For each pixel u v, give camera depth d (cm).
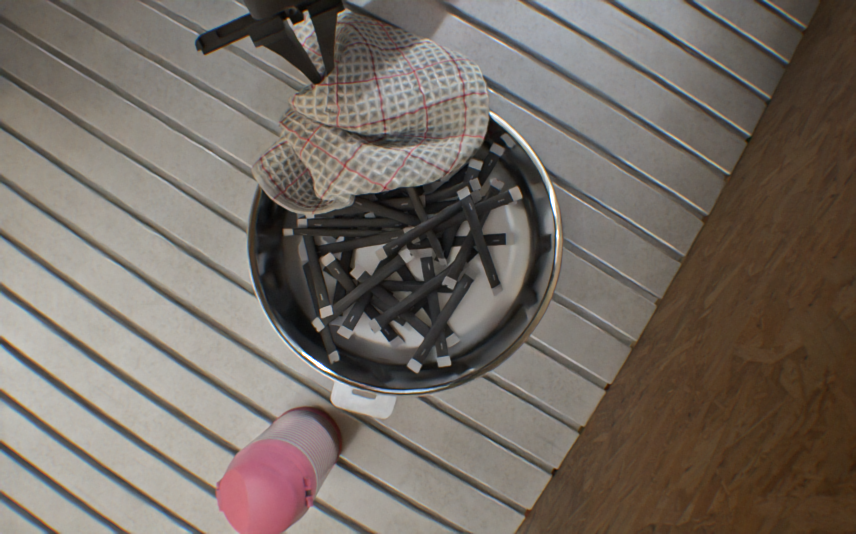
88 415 61.2
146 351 61.4
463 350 59.4
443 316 57.4
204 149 62.1
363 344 60.3
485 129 56.5
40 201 62.1
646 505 40.2
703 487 35.1
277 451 45.0
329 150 54.4
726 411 37.8
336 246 59.0
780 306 38.6
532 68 62.1
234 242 61.7
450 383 55.9
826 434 27.6
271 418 62.3
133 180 62.0
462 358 58.7
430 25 62.3
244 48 62.4
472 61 57.7
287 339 56.0
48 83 62.5
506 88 62.1
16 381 61.4
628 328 61.1
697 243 60.4
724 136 61.7
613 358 61.0
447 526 61.2
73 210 62.0
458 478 60.9
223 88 62.3
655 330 58.1
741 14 62.2
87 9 62.7
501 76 62.1
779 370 34.7
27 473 61.0
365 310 58.8
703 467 36.5
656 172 61.6
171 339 61.4
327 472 52.7
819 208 40.3
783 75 61.8
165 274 61.6
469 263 60.8
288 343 55.9
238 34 50.2
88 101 62.4
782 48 62.0
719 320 46.2
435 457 62.0
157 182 62.0
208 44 50.1
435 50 57.9
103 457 61.0
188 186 63.1
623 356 61.0
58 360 61.4
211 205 63.1
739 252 49.5
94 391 61.3
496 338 58.4
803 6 62.2
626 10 63.0
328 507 61.9
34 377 61.4
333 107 52.9
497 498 61.8
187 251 62.7
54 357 61.4
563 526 50.9
